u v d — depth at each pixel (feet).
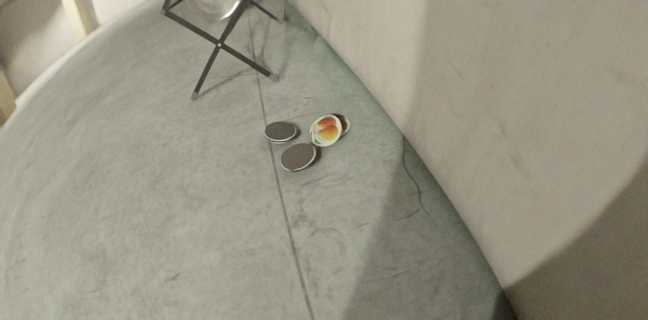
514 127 0.916
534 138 0.808
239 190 1.799
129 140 2.386
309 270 1.373
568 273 0.643
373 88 2.433
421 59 1.515
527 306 0.904
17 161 2.694
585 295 0.521
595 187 0.510
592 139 0.505
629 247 0.322
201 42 4.358
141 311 1.150
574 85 0.541
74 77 5.866
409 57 1.647
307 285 1.313
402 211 1.587
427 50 1.419
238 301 1.253
